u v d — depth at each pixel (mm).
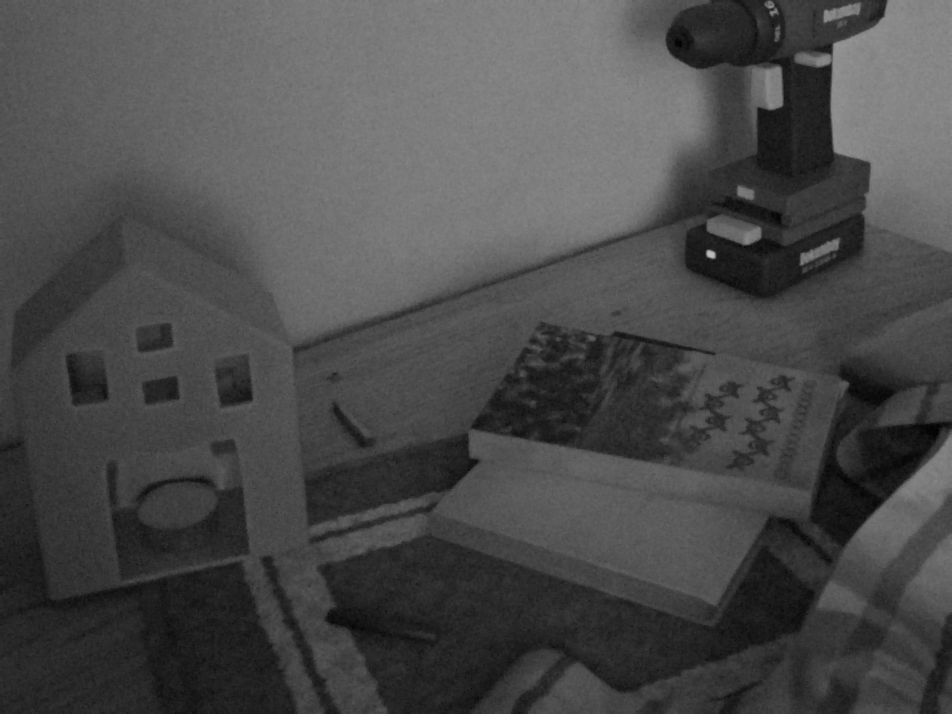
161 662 539
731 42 805
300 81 790
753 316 846
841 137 1147
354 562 601
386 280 868
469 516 611
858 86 1145
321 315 841
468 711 510
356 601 575
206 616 566
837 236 909
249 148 779
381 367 789
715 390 680
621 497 624
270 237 803
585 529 600
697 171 1038
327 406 745
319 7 786
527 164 922
